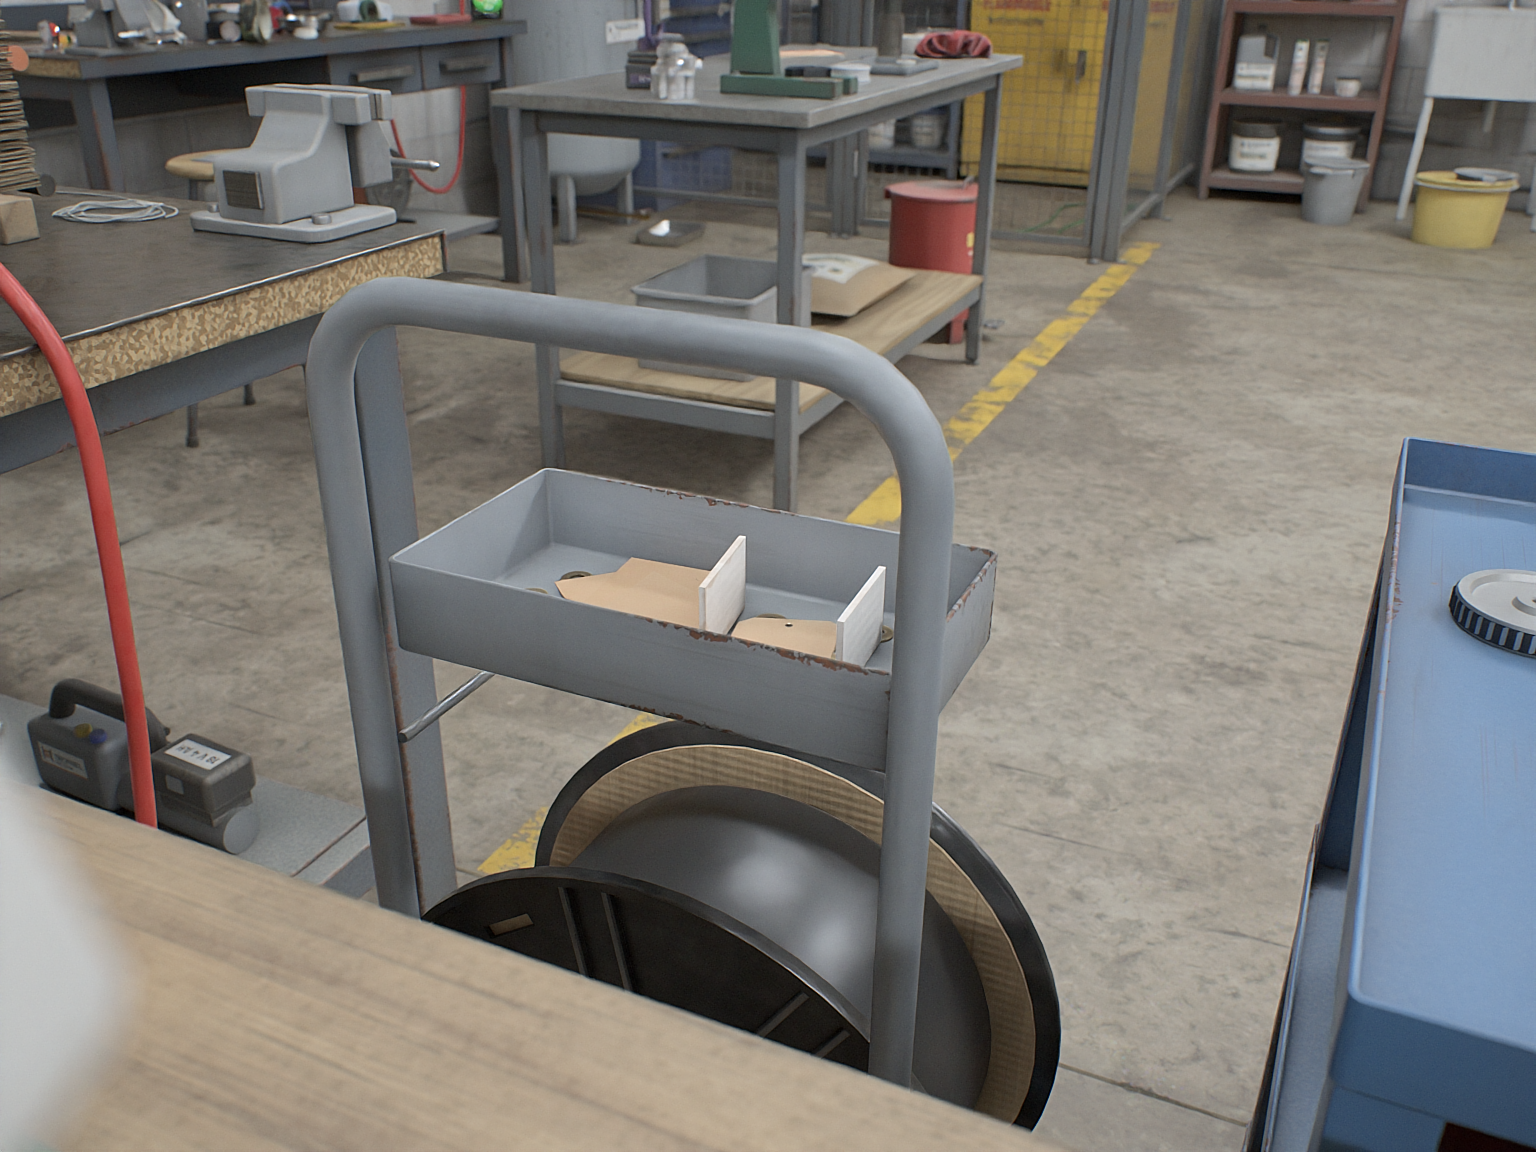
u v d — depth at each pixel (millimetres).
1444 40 5780
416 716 1550
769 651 694
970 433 3469
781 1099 372
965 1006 956
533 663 768
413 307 670
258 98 1358
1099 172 5189
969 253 4117
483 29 4384
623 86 2829
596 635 740
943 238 4071
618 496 905
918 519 598
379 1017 399
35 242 1280
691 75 2597
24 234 1280
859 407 592
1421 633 748
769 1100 372
